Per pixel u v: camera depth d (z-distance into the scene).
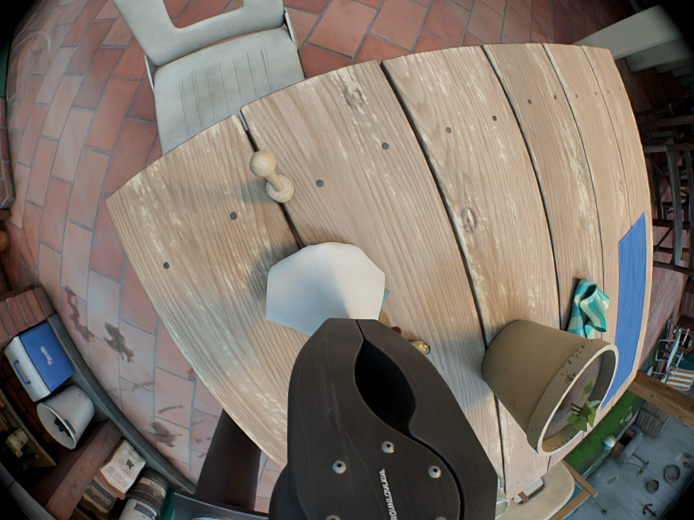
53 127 0.670
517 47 0.215
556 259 0.275
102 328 0.911
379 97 0.207
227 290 0.217
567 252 0.277
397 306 0.245
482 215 0.243
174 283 0.207
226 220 0.206
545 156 0.246
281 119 0.198
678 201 0.950
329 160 0.211
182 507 0.254
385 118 0.211
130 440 0.950
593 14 1.003
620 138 0.270
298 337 0.235
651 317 1.842
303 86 0.195
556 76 0.230
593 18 1.012
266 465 1.189
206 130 0.188
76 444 0.701
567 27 0.999
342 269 0.191
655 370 2.413
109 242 0.860
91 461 0.633
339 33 0.862
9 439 0.340
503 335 0.262
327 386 0.085
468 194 0.237
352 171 0.216
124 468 0.789
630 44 0.537
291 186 0.186
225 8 0.748
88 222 0.821
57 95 0.632
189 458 1.113
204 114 0.490
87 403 0.834
